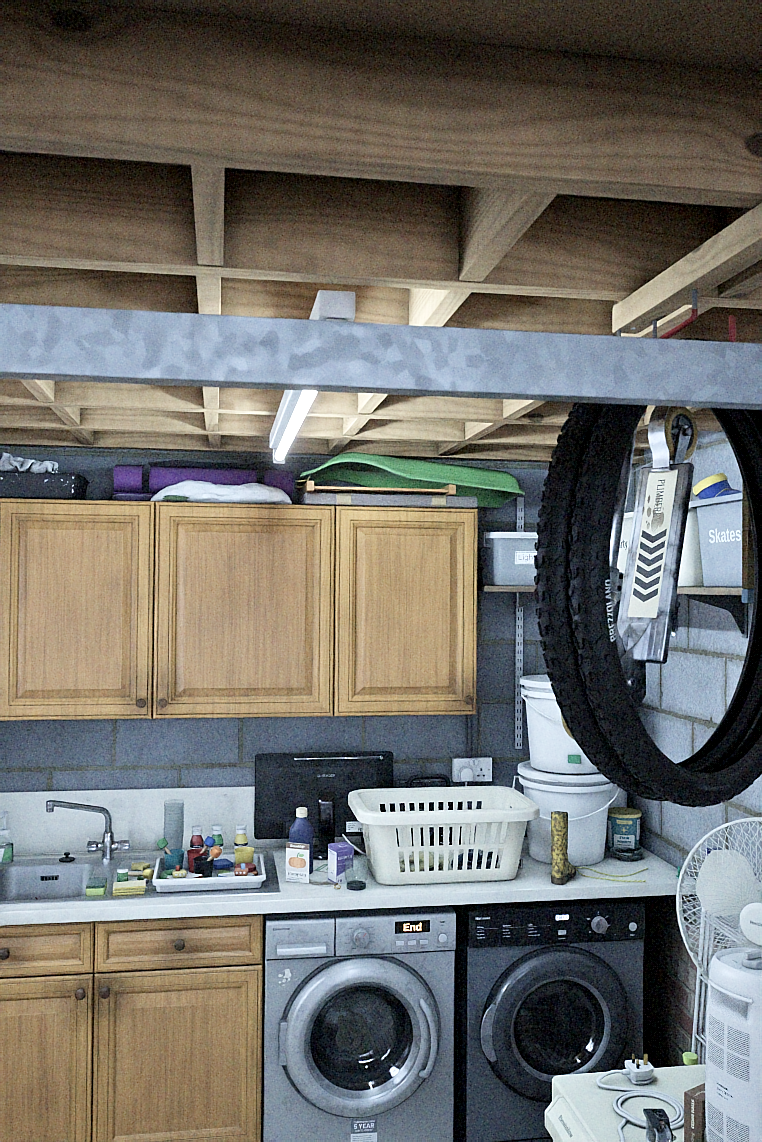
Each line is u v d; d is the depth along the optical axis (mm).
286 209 1473
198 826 3370
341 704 3289
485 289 1551
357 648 3311
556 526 1182
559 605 1179
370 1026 3422
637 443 3259
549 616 1183
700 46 1115
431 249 1509
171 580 3204
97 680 3163
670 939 3362
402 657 3328
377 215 1496
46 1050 2853
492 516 3715
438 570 3353
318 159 1084
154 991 2910
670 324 1761
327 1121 2981
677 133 1148
